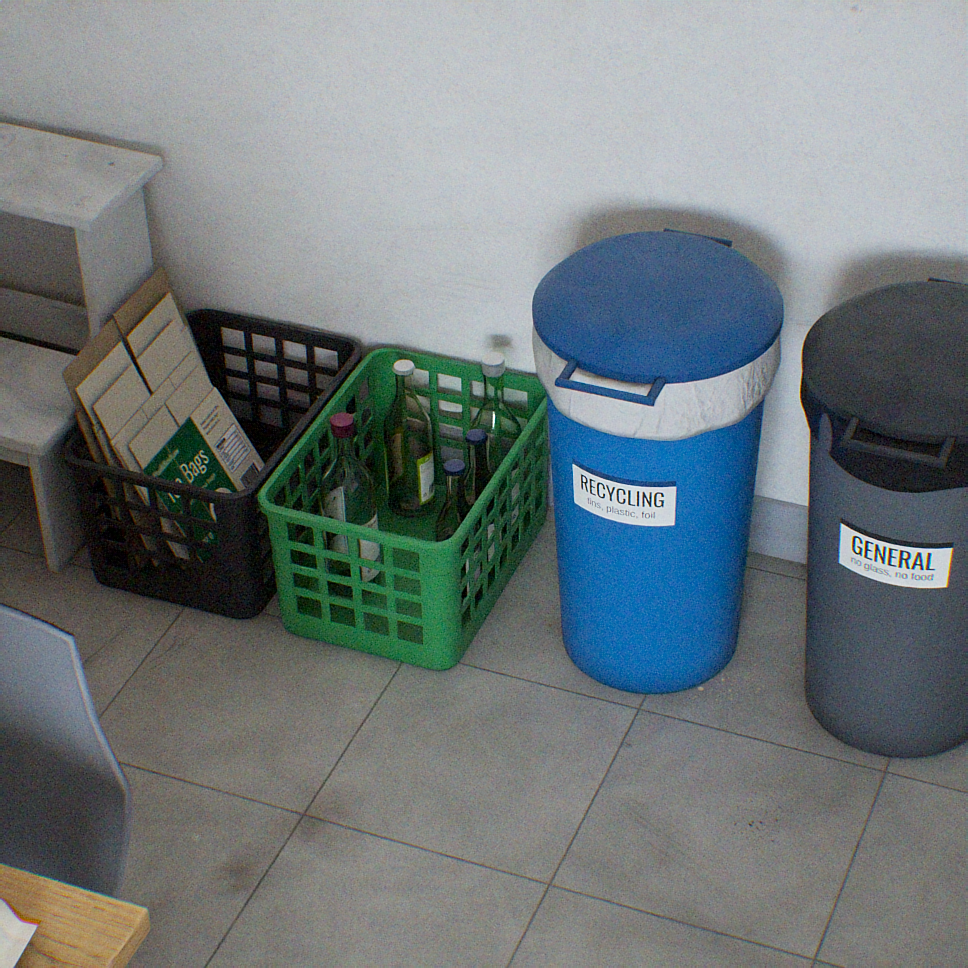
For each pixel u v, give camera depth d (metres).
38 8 3.229
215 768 2.963
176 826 2.882
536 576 3.258
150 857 2.841
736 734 2.992
